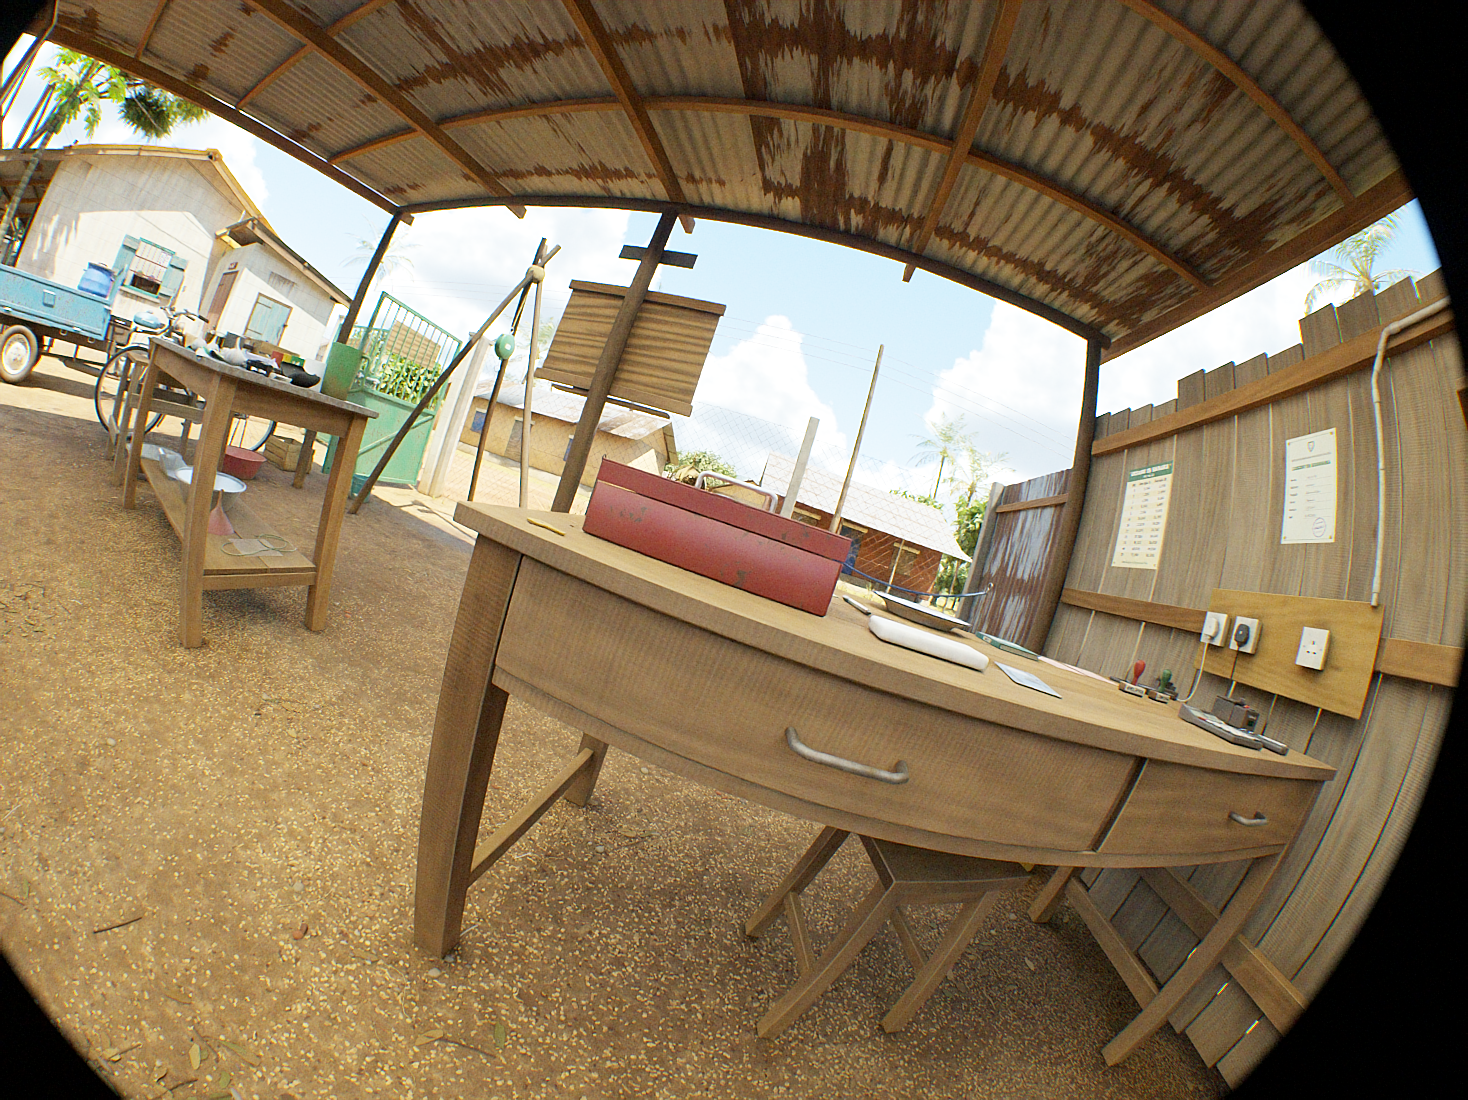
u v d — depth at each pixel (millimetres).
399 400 4137
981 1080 238
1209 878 301
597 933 635
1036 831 293
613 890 770
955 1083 253
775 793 369
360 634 1416
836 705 358
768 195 2149
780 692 370
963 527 22223
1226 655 567
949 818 321
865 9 787
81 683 369
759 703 374
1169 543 989
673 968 586
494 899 635
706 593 410
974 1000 465
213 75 893
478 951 498
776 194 2097
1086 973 424
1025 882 423
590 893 742
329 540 1272
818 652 353
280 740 736
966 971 564
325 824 602
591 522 539
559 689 418
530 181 2588
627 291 2242
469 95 1643
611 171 2273
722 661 384
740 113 1478
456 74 1451
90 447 1223
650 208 2264
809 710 363
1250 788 184
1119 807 270
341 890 480
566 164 2276
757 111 1436
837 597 771
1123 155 749
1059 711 298
